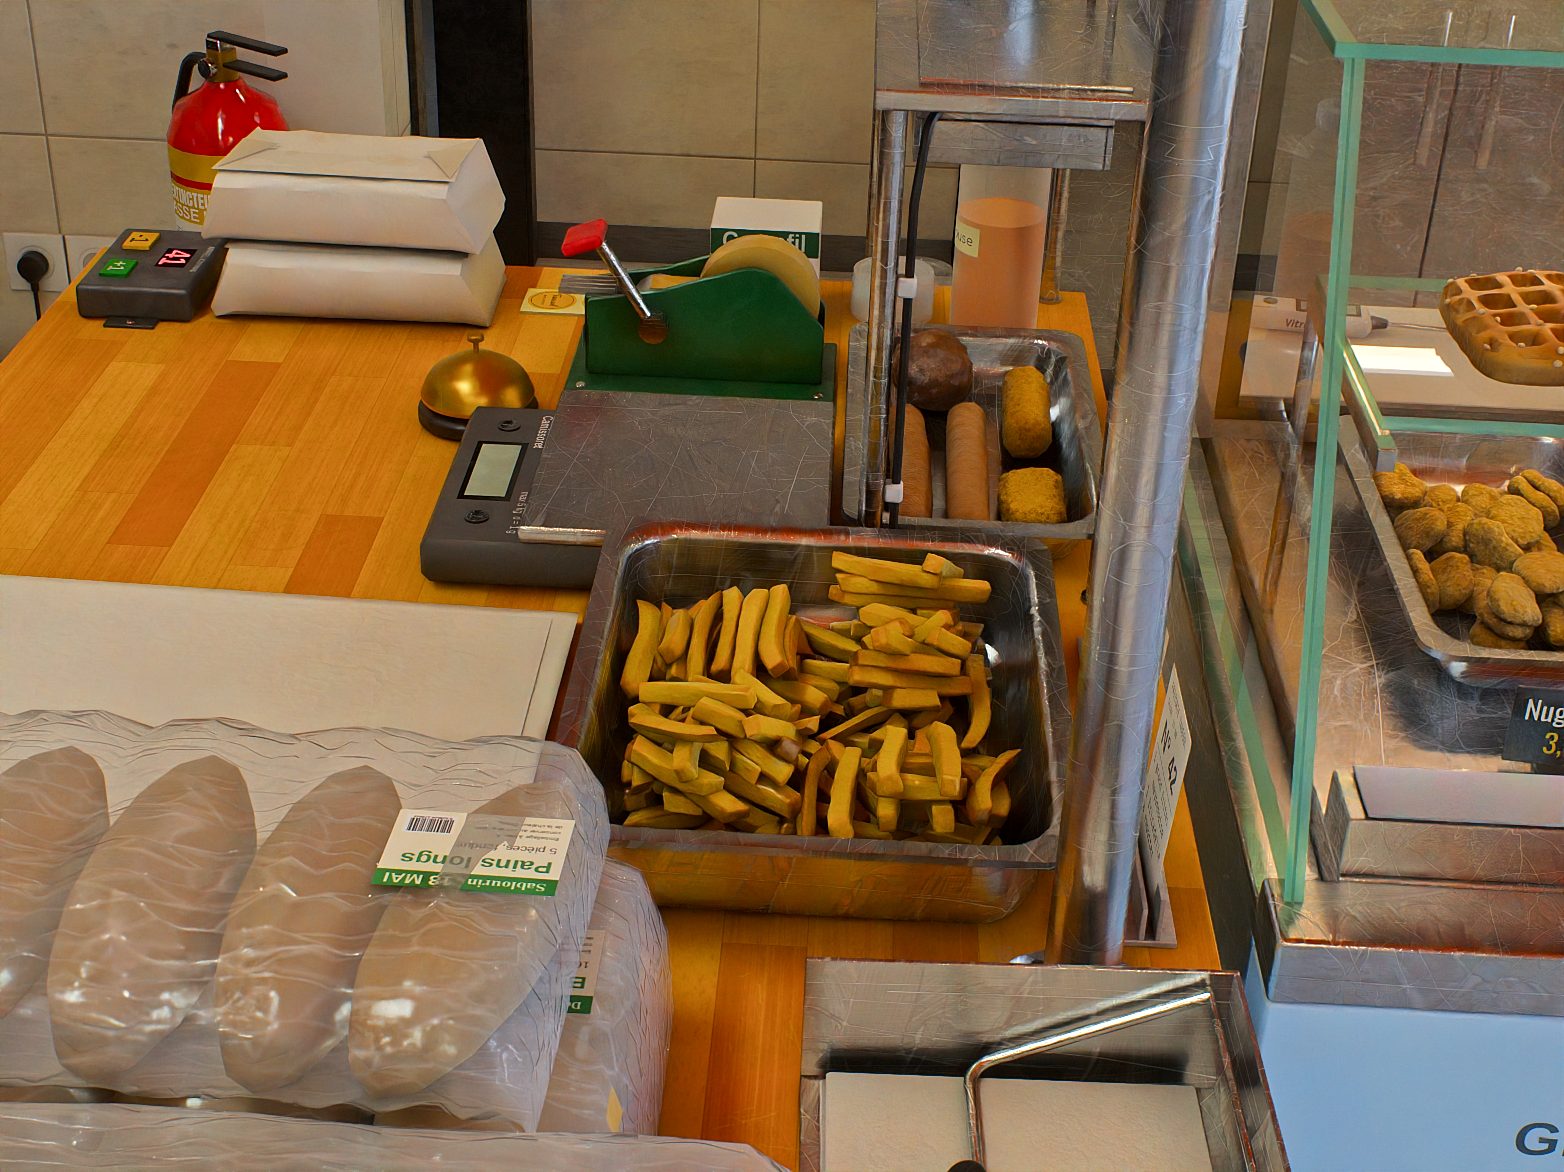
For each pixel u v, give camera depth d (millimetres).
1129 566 885
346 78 2845
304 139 1719
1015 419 1520
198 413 1561
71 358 1636
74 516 1421
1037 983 952
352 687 1232
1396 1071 1117
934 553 1294
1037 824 1101
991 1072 978
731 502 1360
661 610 1249
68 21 2824
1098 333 3604
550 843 847
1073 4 1360
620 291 1602
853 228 4222
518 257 4203
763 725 1081
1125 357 849
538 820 861
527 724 1210
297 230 1666
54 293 3014
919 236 4225
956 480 1445
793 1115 962
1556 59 1047
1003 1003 958
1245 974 1156
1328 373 1078
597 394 1493
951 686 1204
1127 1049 971
